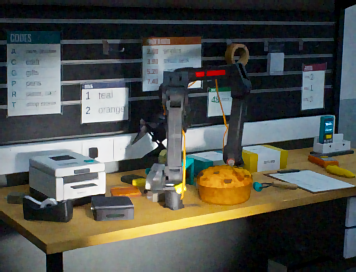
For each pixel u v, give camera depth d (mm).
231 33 2989
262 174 2813
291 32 3186
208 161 2679
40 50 2506
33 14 2471
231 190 2320
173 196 2270
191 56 2888
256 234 3321
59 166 2271
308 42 3257
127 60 2734
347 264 3109
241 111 2572
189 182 2619
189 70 2634
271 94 3175
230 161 2391
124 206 2164
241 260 3292
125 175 2654
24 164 2511
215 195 2333
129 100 2751
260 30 3079
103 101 2685
